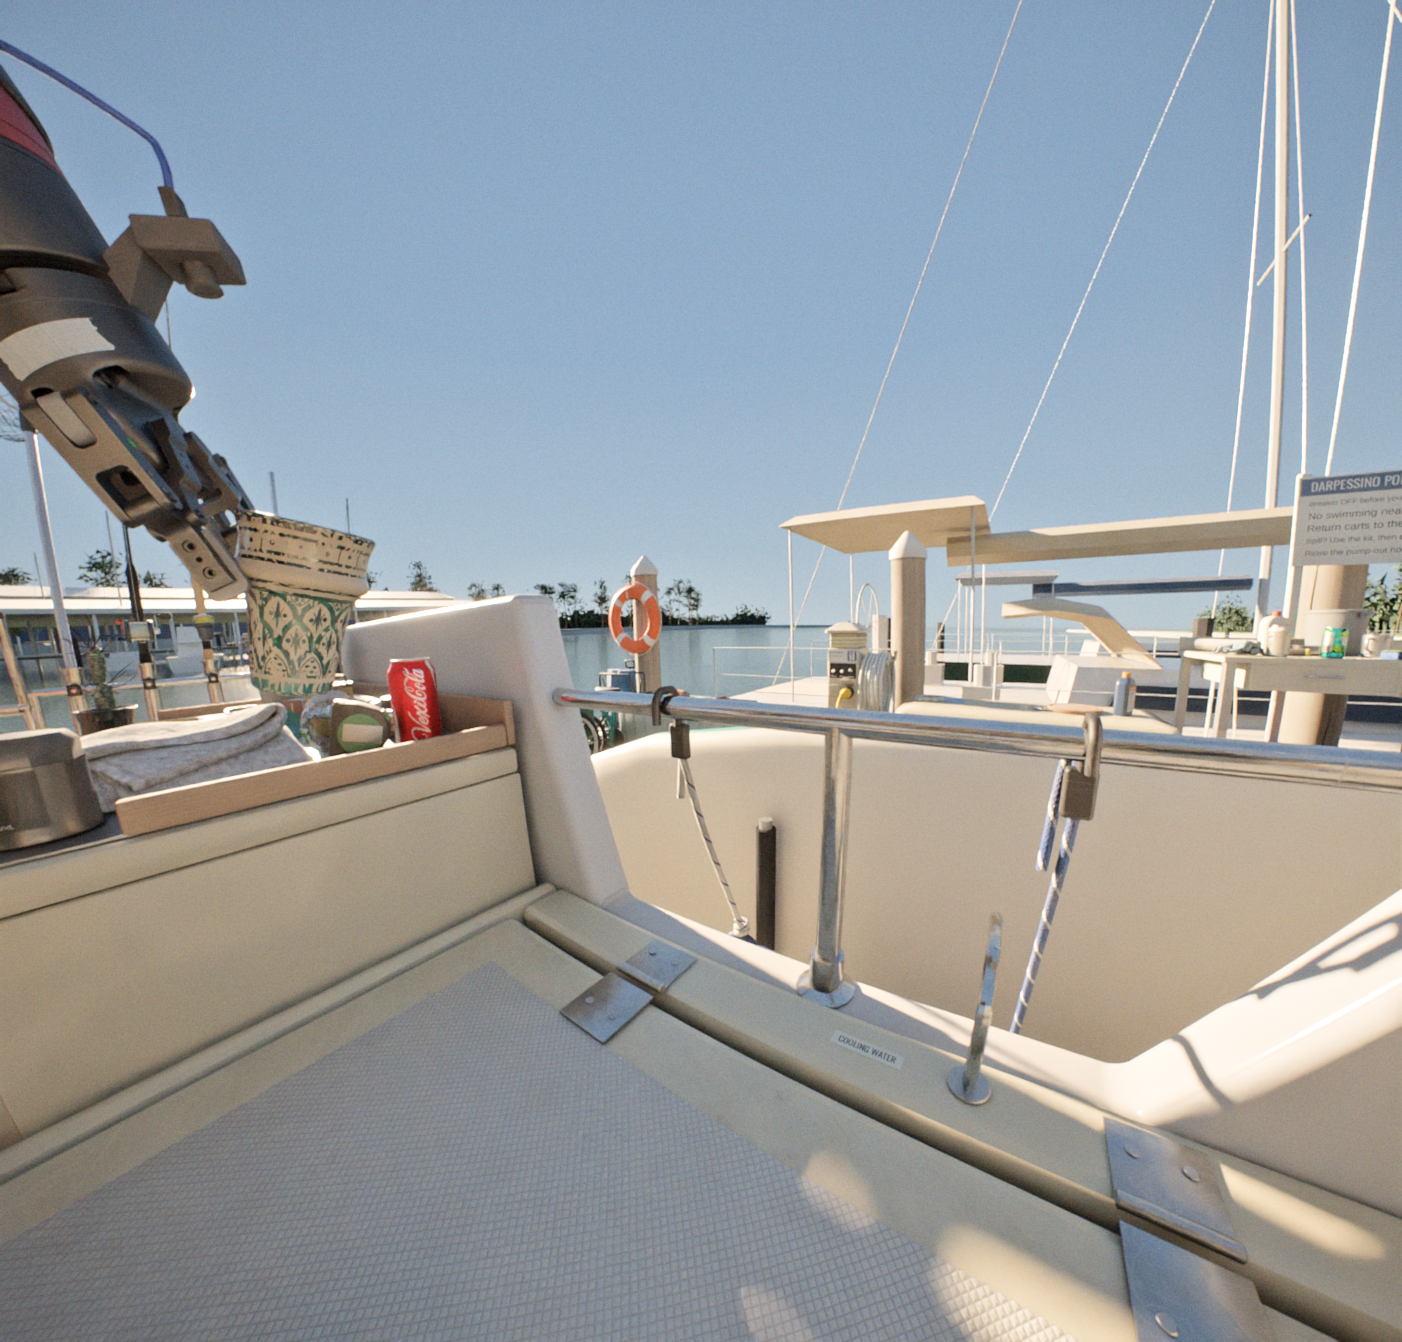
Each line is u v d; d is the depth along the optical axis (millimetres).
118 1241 186
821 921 408
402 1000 380
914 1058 319
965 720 321
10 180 140
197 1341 156
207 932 324
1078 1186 221
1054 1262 186
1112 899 609
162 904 301
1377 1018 183
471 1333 169
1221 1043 244
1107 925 616
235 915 341
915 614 2737
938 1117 272
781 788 930
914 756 776
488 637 619
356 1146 249
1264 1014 232
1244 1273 174
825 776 388
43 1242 181
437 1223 212
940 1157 246
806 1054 333
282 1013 351
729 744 1005
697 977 428
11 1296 160
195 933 318
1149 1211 195
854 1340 166
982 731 309
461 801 526
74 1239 184
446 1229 209
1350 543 1498
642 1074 317
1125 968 605
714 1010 385
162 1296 168
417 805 481
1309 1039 203
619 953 464
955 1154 261
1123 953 605
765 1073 317
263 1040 327
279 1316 167
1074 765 305
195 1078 289
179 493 193
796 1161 250
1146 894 581
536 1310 178
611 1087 305
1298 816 474
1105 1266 181
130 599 1291
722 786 1014
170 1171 221
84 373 164
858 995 415
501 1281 189
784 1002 390
